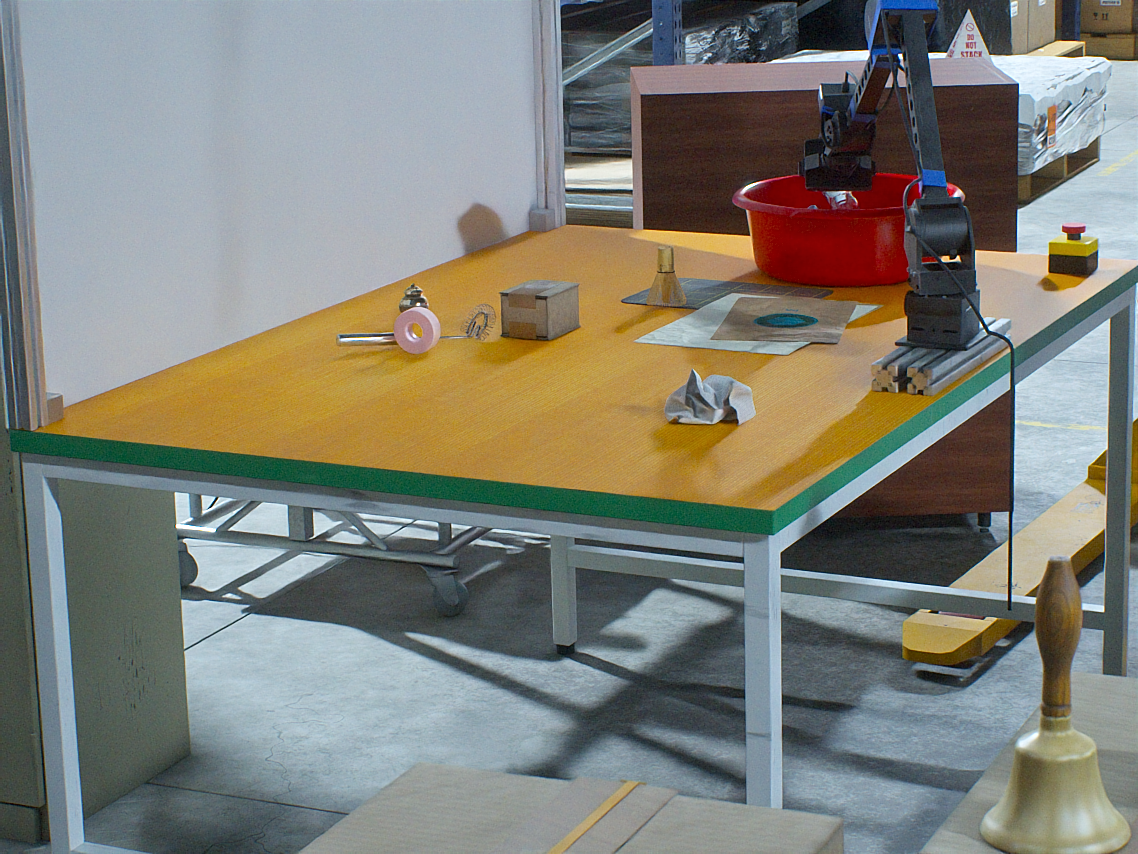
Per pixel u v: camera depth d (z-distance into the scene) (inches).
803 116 240.56
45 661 162.66
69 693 163.69
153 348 171.40
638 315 184.01
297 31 182.74
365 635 228.77
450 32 200.70
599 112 436.27
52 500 160.63
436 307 188.06
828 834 62.13
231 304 178.61
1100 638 223.35
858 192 201.52
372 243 193.54
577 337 178.21
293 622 232.47
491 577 242.92
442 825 63.23
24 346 157.61
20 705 186.25
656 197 241.92
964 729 204.73
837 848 62.84
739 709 209.95
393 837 62.66
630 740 204.33
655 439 153.45
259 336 180.89
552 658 222.13
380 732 207.24
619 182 404.25
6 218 156.56
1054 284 190.04
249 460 152.71
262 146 180.23
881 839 185.63
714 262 200.35
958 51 421.72
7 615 184.96
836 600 234.35
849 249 189.07
